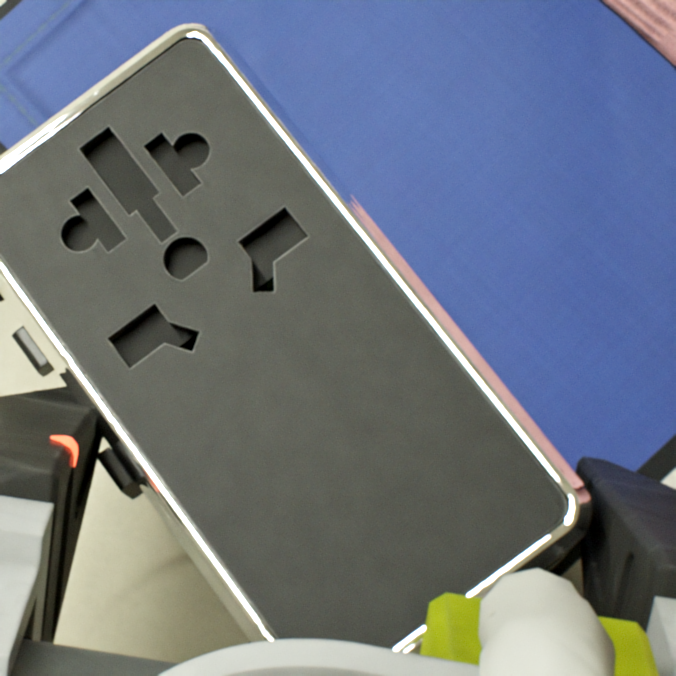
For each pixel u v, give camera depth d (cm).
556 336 29.4
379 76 30.8
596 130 30.0
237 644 29.4
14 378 31.0
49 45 31.9
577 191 29.8
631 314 29.2
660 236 29.4
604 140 29.9
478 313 29.6
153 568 29.9
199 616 29.6
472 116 30.4
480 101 30.4
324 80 30.9
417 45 30.8
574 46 30.4
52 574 21.9
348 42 31.0
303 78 31.0
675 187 29.6
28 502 21.1
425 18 30.9
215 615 29.6
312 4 31.3
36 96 31.7
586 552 24.8
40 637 21.8
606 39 30.3
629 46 30.2
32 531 20.5
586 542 25.0
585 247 29.6
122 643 29.7
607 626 18.8
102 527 30.2
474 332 29.6
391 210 30.2
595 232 29.6
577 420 29.0
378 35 30.9
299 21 31.2
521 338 29.4
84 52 31.7
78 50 31.8
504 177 30.1
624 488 24.4
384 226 30.2
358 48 31.0
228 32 31.4
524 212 29.9
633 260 29.4
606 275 29.4
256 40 31.3
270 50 31.2
